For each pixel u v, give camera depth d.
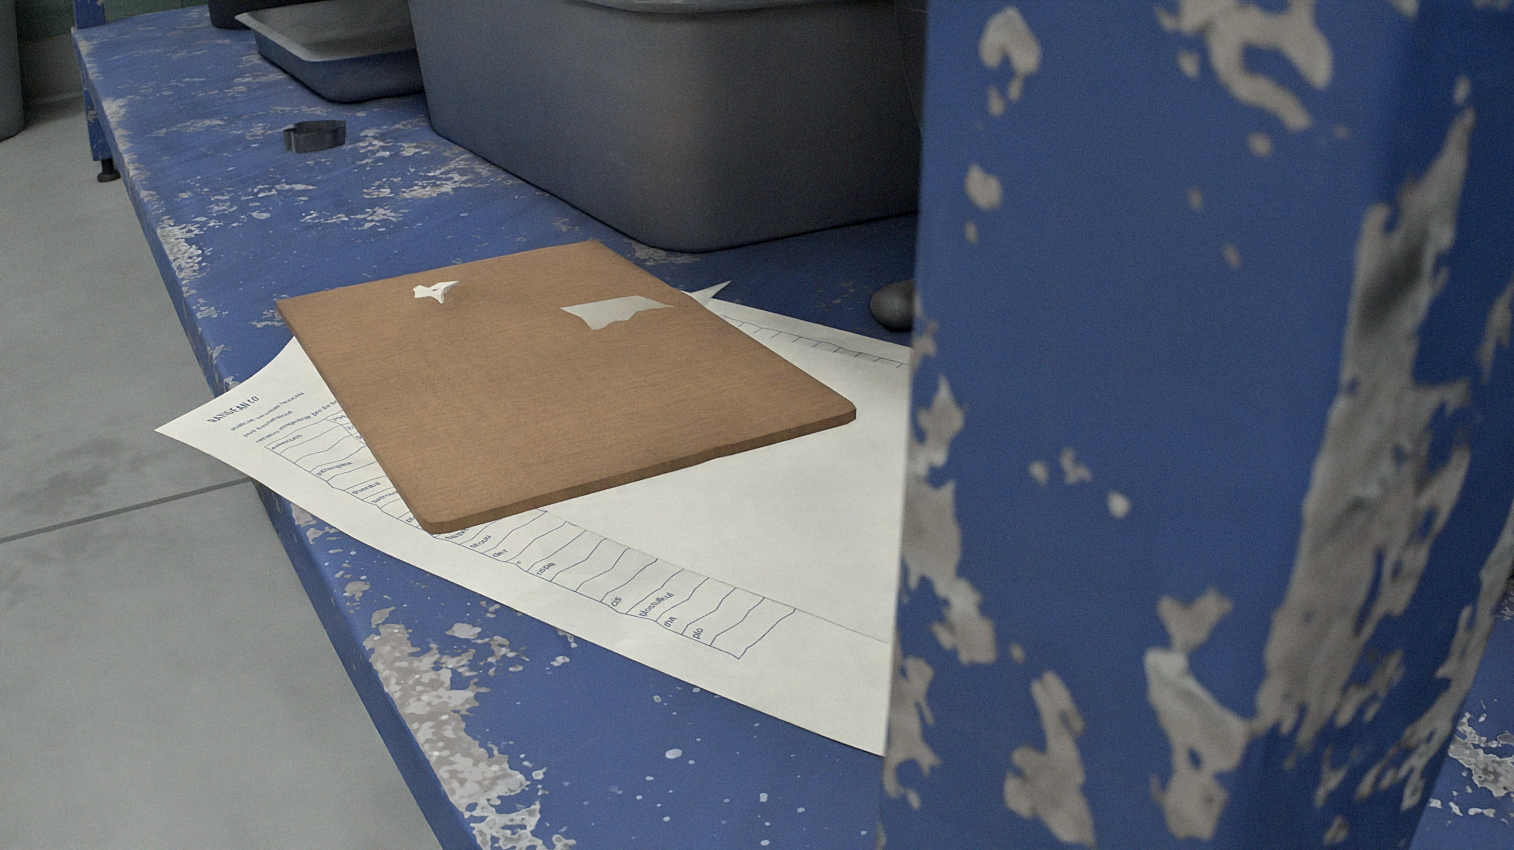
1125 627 0.083
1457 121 0.063
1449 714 0.096
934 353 0.094
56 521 0.741
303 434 0.415
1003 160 0.083
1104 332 0.079
